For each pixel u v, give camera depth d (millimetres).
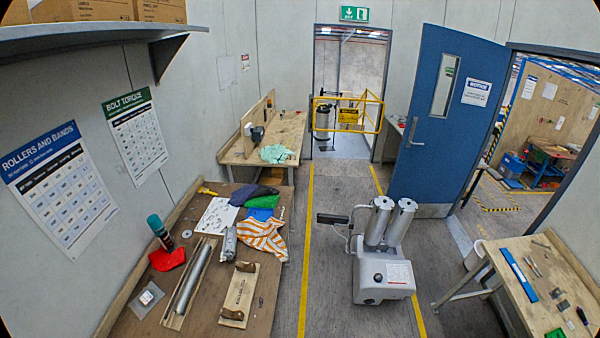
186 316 630
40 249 327
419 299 1410
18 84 250
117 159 672
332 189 2729
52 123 376
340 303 1451
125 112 689
